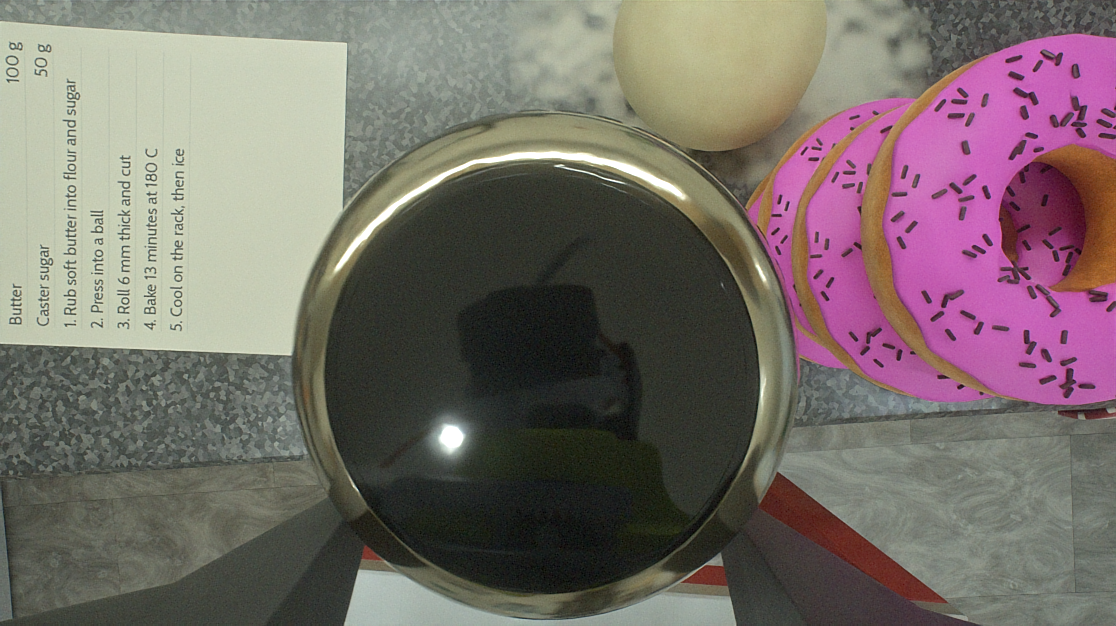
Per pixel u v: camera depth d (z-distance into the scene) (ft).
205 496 4.068
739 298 0.294
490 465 0.306
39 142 1.017
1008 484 4.180
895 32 1.039
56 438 1.047
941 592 4.213
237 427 1.053
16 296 1.030
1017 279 0.593
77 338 1.036
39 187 1.021
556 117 0.306
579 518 0.306
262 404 1.051
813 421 1.076
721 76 0.865
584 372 0.299
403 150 1.033
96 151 1.020
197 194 1.027
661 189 0.293
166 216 1.028
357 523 0.323
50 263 1.028
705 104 0.881
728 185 1.048
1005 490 4.182
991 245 0.585
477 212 0.296
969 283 0.585
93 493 4.051
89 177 1.022
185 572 4.093
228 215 1.030
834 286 0.715
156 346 1.040
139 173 1.023
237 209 1.030
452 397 0.304
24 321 1.033
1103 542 4.216
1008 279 0.588
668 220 0.292
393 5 1.019
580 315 0.296
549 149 0.296
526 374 0.300
